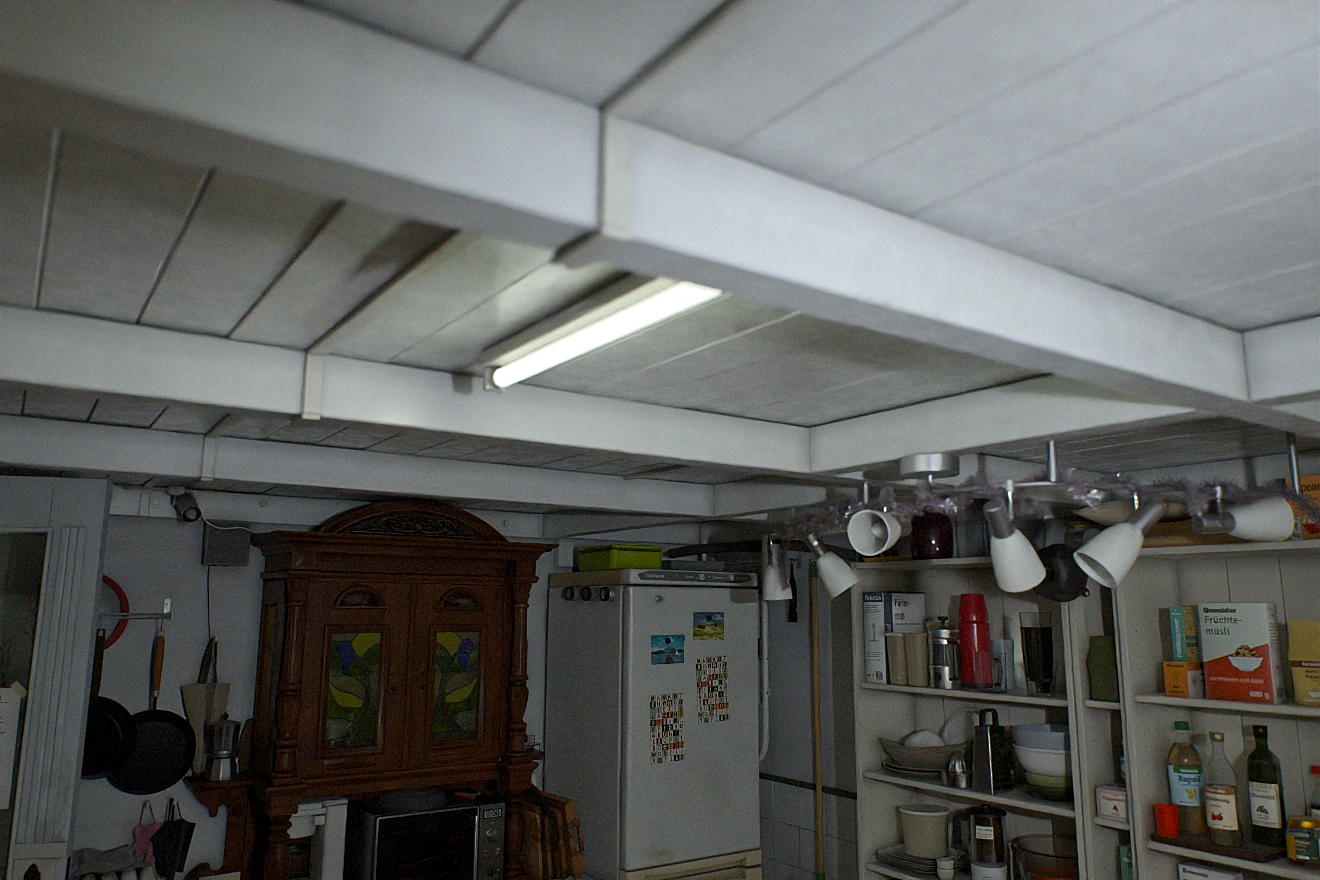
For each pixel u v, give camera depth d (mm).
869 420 1912
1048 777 2633
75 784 2434
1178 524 2356
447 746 3280
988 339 1034
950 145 816
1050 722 2878
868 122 779
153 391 1338
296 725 2965
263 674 3190
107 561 3050
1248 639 2233
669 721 3395
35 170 868
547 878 3279
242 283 1177
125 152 838
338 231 1006
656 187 775
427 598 3324
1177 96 737
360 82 641
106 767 2873
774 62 692
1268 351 1311
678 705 3426
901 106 754
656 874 3277
